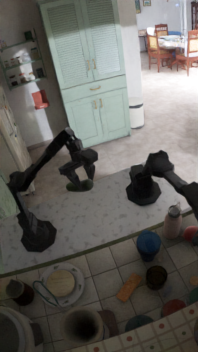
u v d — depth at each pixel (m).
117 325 0.671
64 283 0.783
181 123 3.162
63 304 0.738
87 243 1.111
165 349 0.286
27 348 0.519
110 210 1.248
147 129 3.159
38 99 2.787
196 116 3.261
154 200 1.240
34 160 3.014
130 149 2.866
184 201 1.208
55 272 0.826
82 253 0.914
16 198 0.936
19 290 0.811
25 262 1.068
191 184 0.727
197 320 0.299
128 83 3.023
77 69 2.279
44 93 2.761
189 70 4.933
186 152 2.660
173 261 0.820
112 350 0.300
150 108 3.629
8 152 2.044
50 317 0.719
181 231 0.915
